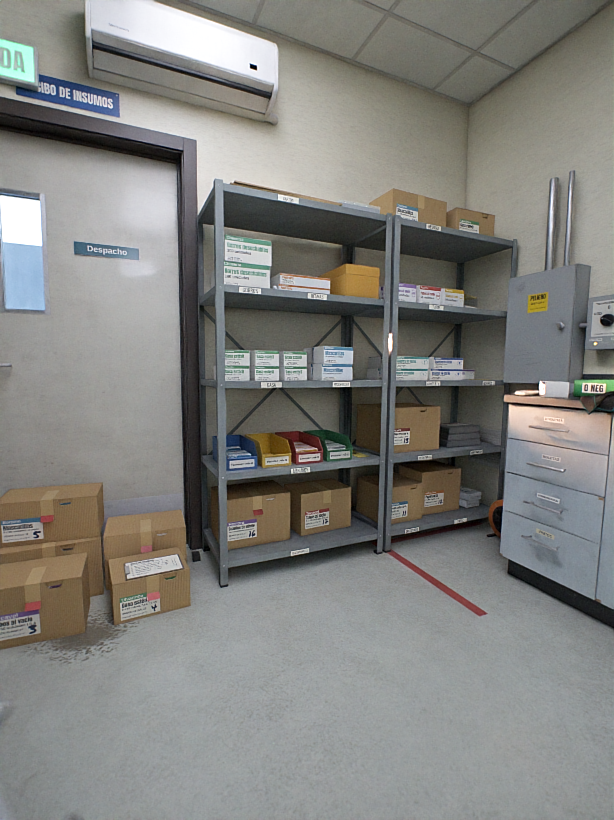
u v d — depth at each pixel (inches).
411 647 58.52
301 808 36.58
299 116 90.19
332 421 101.52
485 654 57.07
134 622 63.68
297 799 37.37
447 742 43.32
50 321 78.34
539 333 88.53
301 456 80.27
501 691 50.36
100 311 81.71
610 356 80.17
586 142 82.42
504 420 100.38
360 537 86.16
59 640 59.19
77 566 62.99
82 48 72.40
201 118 81.89
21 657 55.51
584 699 49.02
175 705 47.94
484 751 42.26
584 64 81.94
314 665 54.81
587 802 37.00
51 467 80.91
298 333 95.38
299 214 77.75
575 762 40.94
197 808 36.47
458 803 37.04
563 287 83.31
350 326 98.89
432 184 106.74
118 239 81.71
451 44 87.91
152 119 78.28
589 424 62.67
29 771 39.56
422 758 41.49
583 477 63.78
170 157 82.75
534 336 89.64
